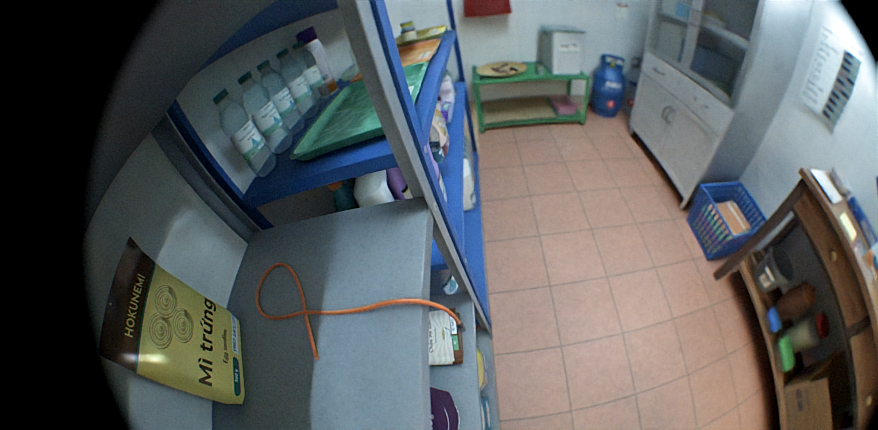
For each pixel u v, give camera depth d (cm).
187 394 12.5
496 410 83.3
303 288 29.6
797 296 57.7
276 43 36.2
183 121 16.2
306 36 41.4
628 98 192.9
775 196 84.8
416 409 20.8
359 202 46.3
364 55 19.0
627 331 102.7
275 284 30.3
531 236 137.4
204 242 24.8
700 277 111.6
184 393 12.0
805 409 31.1
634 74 173.9
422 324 26.5
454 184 75.8
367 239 33.5
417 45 74.8
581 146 180.2
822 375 34.3
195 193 22.4
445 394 46.7
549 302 115.5
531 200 152.0
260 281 30.2
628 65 184.9
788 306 62.6
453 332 57.7
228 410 17.1
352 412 20.3
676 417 74.7
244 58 27.4
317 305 28.0
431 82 48.8
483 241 138.1
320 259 32.3
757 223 100.7
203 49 7.0
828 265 34.3
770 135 78.3
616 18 146.1
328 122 44.4
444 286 90.1
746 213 109.5
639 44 164.5
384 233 33.8
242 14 7.4
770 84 56.0
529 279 123.2
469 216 138.5
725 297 102.1
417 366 23.4
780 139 71.4
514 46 174.0
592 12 144.3
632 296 112.1
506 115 198.1
